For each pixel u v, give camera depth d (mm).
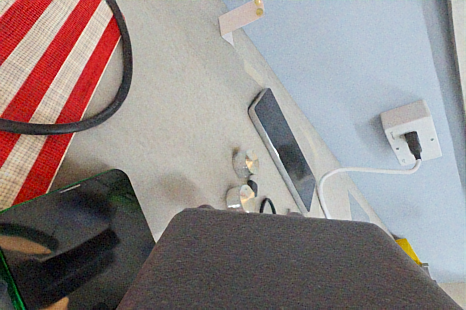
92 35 193
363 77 454
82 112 172
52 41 168
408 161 552
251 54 401
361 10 372
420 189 694
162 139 221
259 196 314
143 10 243
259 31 409
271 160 362
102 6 206
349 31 397
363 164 634
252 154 294
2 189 130
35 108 151
